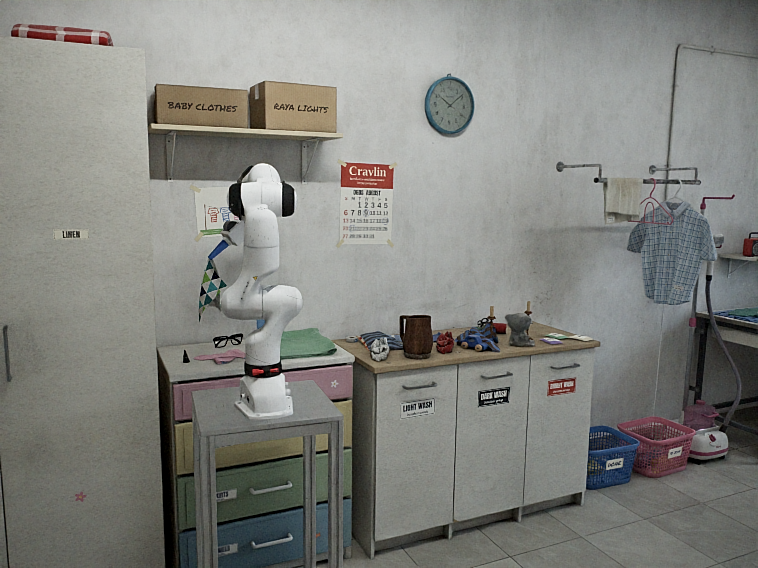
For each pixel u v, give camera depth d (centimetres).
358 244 300.5
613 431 361.2
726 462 372.8
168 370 232.9
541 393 294.6
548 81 332.6
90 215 198.5
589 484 341.6
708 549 281.5
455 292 327.1
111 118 197.1
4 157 186.7
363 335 295.0
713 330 398.9
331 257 295.7
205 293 236.7
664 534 293.4
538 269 347.5
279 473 249.4
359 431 274.5
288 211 198.3
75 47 190.2
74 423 205.2
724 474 356.8
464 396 276.5
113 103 196.7
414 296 317.3
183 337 272.4
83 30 202.7
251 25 265.8
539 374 292.5
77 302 200.5
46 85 188.5
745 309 410.8
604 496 329.3
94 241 200.0
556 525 300.1
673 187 381.4
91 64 192.7
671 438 348.4
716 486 342.1
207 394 214.3
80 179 195.9
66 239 196.6
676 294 340.9
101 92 194.9
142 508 218.3
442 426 273.9
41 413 200.7
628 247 362.1
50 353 199.3
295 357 252.2
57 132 191.5
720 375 424.4
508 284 340.5
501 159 327.3
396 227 307.6
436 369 268.4
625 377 387.3
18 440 199.0
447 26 303.7
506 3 315.4
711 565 269.4
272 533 251.8
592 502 322.8
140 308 208.7
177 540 238.3
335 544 201.8
